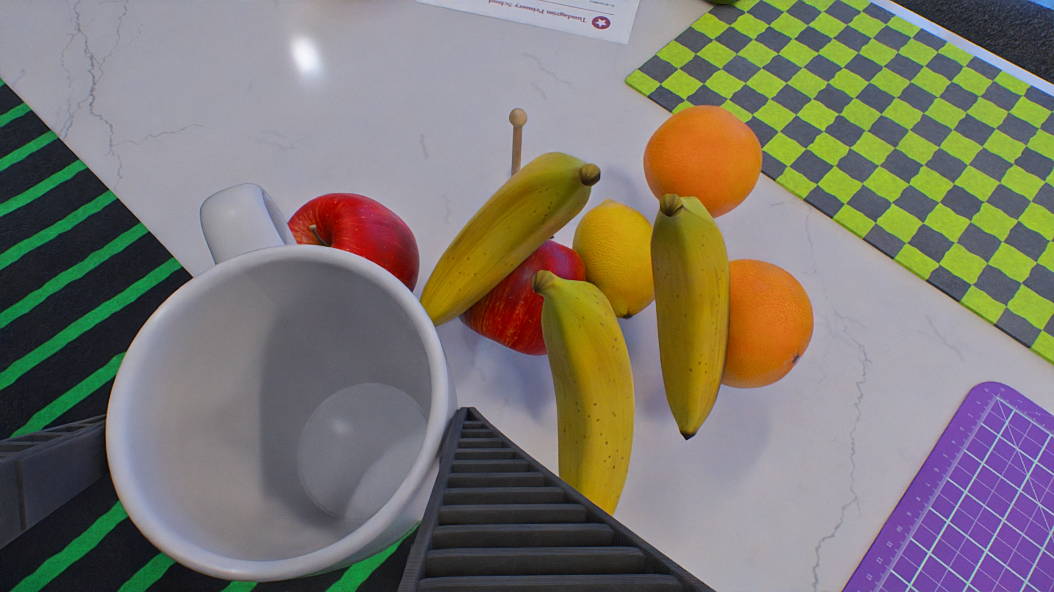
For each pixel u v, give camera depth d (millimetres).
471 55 614
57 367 451
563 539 98
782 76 605
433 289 357
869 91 599
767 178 552
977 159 563
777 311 355
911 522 418
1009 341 484
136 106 575
